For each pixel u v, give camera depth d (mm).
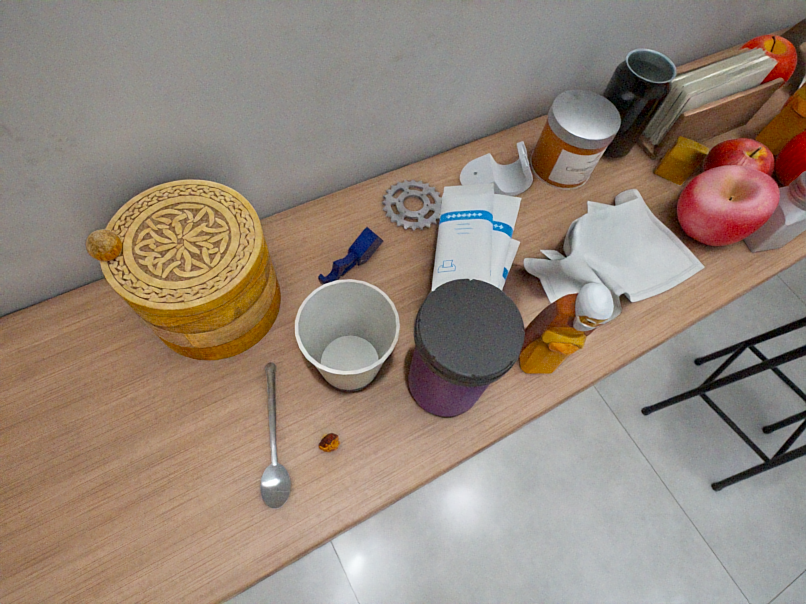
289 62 407
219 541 400
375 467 437
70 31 309
